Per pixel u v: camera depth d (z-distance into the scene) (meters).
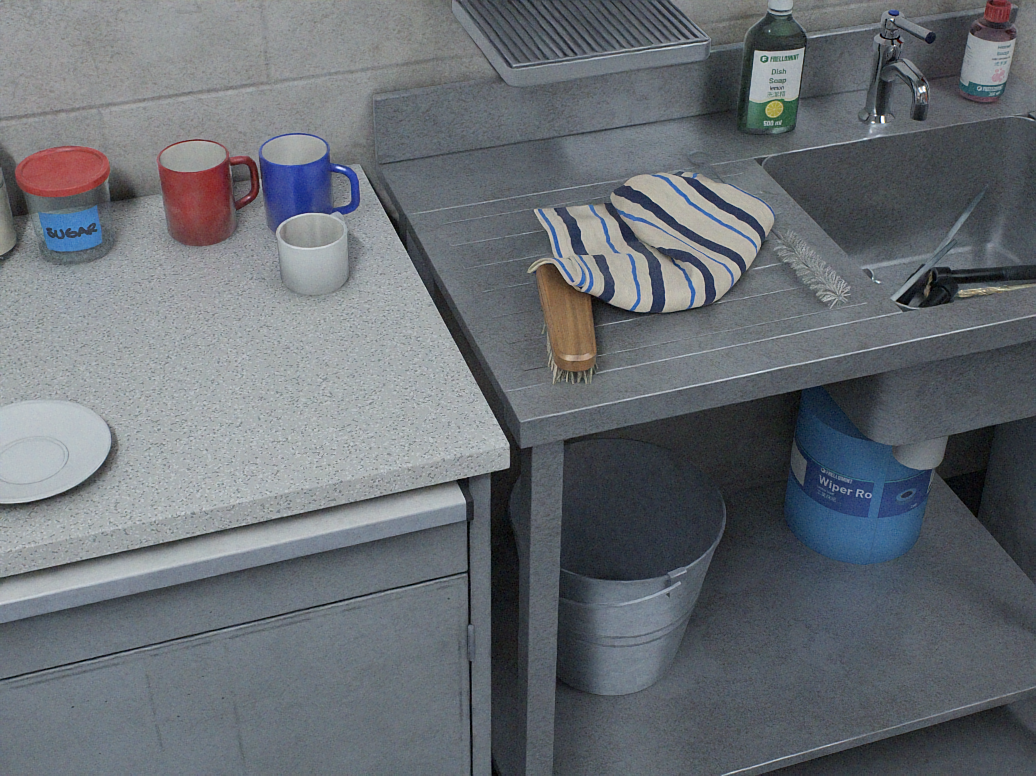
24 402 1.430
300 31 1.731
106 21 1.650
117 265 1.662
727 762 1.953
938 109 1.982
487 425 1.438
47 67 1.658
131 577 1.352
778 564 2.251
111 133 1.727
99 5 1.638
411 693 1.618
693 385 1.493
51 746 1.488
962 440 2.539
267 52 1.732
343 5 1.730
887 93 1.922
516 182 1.817
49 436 1.409
